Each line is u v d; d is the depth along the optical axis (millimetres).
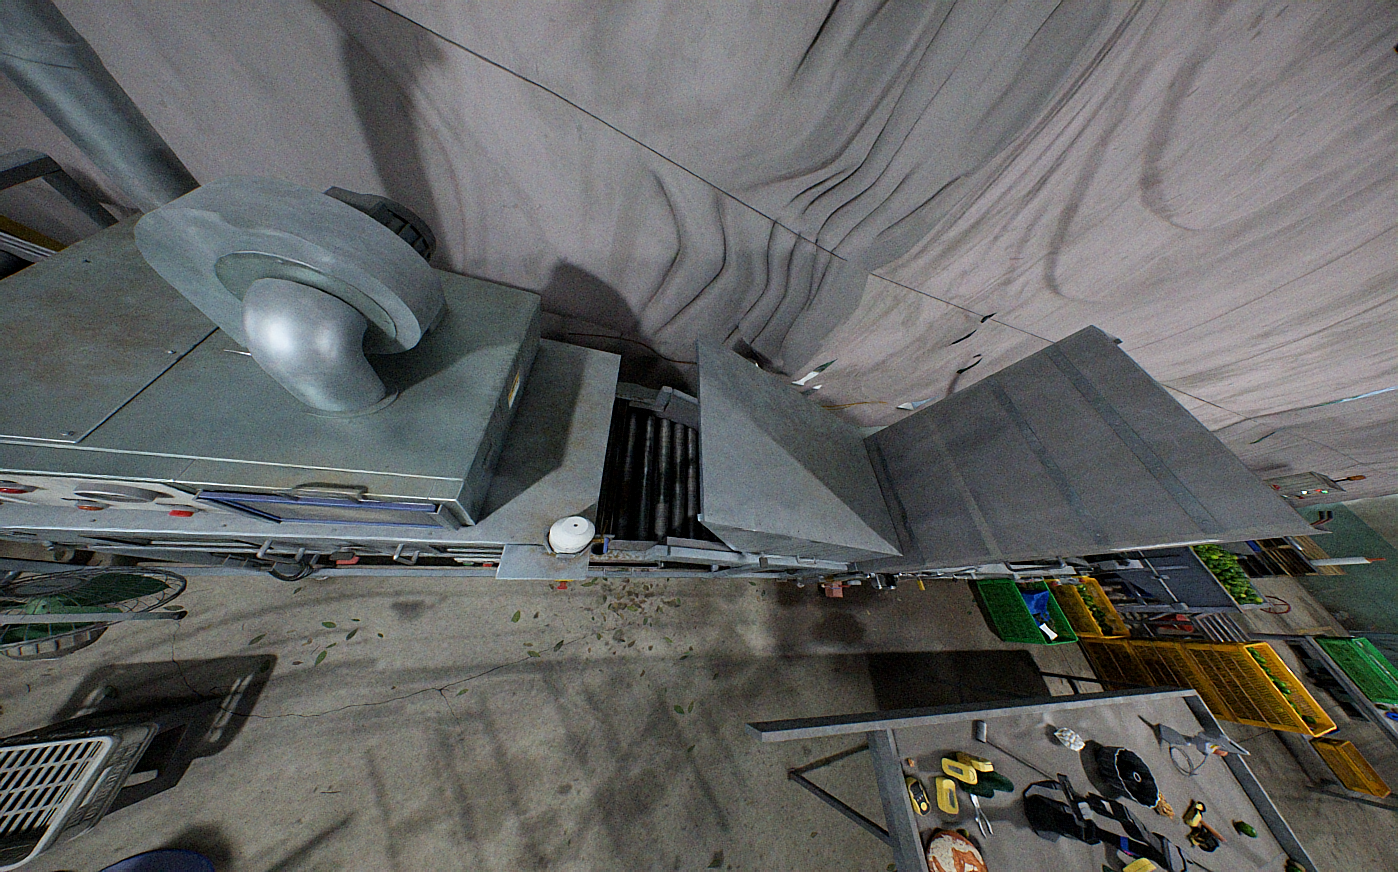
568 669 1749
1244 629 4351
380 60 900
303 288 502
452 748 1466
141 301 617
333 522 700
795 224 1360
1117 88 1014
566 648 1793
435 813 1358
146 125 570
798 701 2049
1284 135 1129
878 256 1474
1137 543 966
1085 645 3107
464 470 659
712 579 2268
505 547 815
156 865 1091
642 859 1486
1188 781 1884
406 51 906
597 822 1498
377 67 903
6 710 1160
